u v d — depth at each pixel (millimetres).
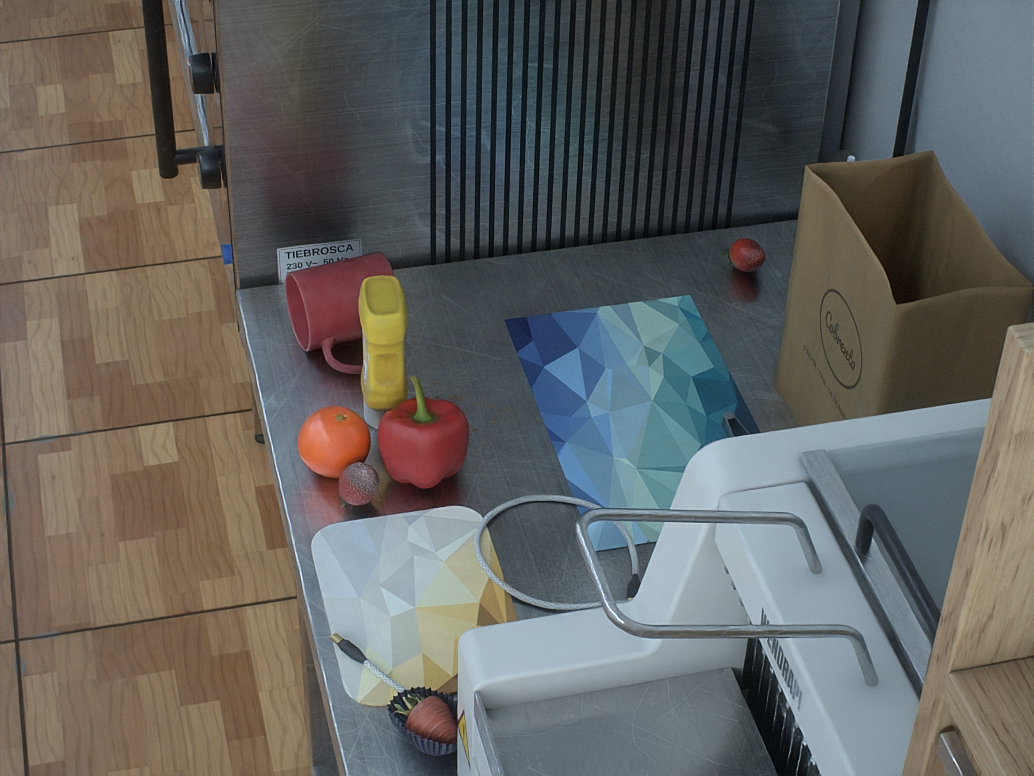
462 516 1770
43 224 3670
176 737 2721
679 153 2075
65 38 4214
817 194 1761
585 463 1833
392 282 1803
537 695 1406
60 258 3588
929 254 1816
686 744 1382
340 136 1956
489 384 1921
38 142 3890
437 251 2078
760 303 2036
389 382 1811
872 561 1262
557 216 2088
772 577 1258
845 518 1293
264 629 2886
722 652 1428
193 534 3037
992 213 1867
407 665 1629
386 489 1800
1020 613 851
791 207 2160
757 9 1984
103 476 3133
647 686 1423
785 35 2012
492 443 1854
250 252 2018
